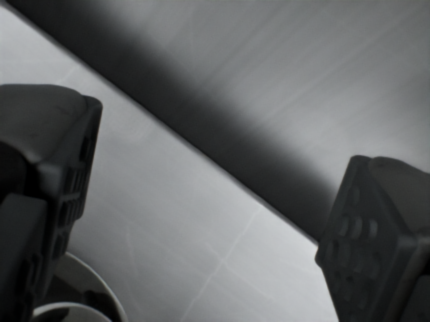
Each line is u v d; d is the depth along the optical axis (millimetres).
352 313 77
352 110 146
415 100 134
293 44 139
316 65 140
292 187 182
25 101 75
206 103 171
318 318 173
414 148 145
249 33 143
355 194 83
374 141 150
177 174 169
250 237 172
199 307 160
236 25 143
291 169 176
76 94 80
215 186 172
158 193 165
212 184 172
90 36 174
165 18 153
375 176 82
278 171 180
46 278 71
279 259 173
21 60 161
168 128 173
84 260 152
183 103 177
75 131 73
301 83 147
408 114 138
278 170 179
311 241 180
